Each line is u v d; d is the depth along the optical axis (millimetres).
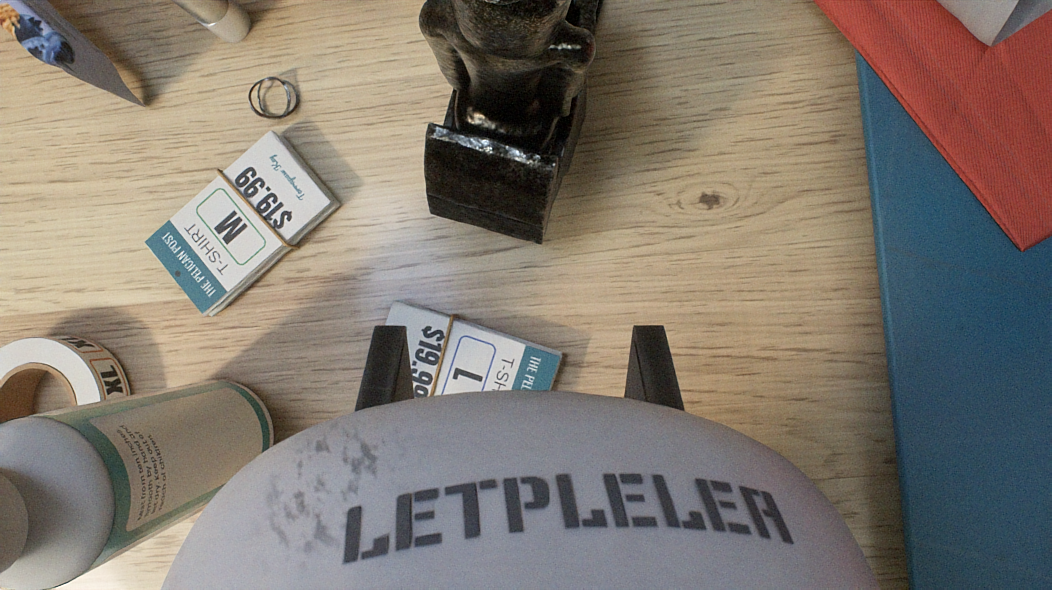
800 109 336
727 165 338
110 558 237
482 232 346
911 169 311
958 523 307
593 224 342
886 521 329
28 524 207
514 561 54
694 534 58
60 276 362
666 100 341
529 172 257
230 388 333
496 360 330
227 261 341
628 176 342
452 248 347
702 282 338
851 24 309
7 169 366
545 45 193
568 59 202
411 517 58
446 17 203
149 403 272
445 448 64
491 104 250
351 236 351
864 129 317
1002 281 307
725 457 67
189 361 356
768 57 338
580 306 342
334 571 56
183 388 308
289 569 57
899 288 311
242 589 58
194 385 319
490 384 330
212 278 341
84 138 363
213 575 61
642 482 61
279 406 352
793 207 335
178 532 354
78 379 335
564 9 180
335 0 354
